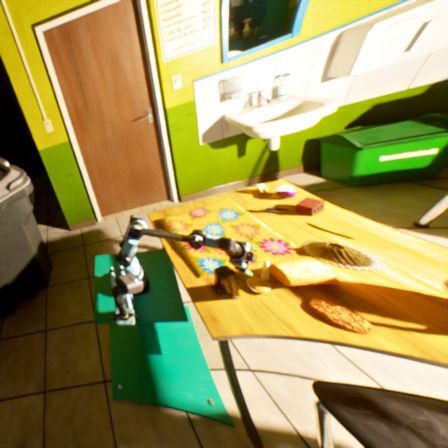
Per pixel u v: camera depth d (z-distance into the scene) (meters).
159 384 1.630
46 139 2.560
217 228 1.509
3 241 2.130
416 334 1.053
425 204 2.233
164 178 2.829
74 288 2.399
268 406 1.513
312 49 2.202
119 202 2.975
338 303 1.111
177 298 1.376
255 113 2.291
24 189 2.045
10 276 2.261
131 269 1.416
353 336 1.043
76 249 2.787
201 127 2.479
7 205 2.006
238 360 1.639
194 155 2.614
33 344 2.094
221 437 1.468
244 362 1.628
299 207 1.426
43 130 2.520
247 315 1.118
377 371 1.591
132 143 2.657
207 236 1.055
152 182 2.853
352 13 2.134
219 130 2.490
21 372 1.950
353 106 2.408
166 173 2.802
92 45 2.268
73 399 1.715
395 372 1.593
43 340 2.095
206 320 1.143
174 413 1.542
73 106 2.498
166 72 2.277
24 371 1.949
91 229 2.966
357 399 1.178
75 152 2.639
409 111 2.440
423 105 2.424
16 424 1.724
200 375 1.613
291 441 1.451
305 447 1.443
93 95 2.451
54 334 2.106
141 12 2.129
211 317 1.146
